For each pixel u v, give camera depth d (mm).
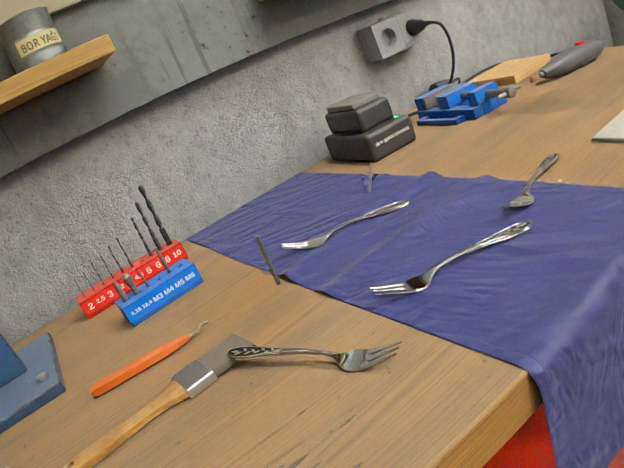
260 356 438
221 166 929
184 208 905
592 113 673
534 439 781
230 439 373
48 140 737
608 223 420
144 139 849
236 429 381
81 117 757
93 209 823
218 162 925
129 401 478
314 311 496
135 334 617
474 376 332
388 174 768
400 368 371
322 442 334
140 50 786
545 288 380
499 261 441
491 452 311
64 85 735
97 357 600
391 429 320
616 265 365
